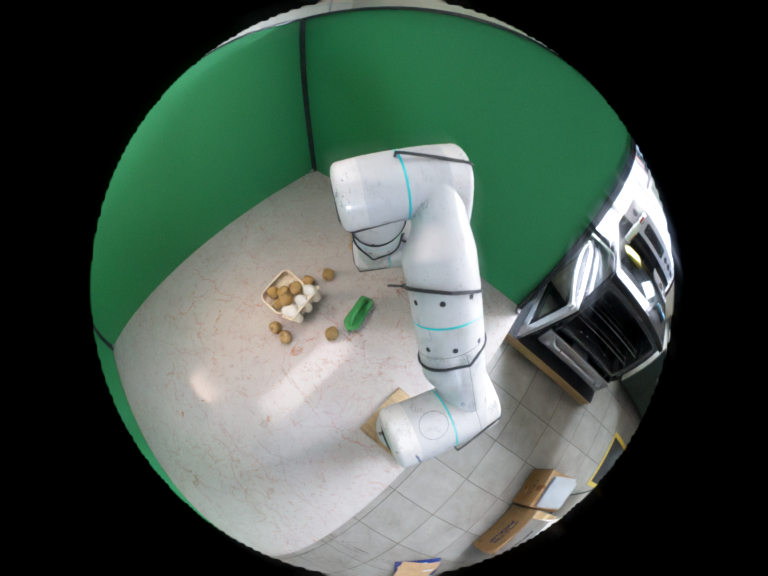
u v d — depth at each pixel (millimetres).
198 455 603
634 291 842
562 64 263
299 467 650
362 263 683
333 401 774
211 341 839
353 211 299
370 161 290
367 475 655
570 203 564
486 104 546
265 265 1025
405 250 338
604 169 413
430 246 307
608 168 400
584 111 345
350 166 289
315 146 1221
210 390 744
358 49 627
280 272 935
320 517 559
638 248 1028
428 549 975
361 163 289
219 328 869
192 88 499
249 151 970
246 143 927
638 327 1124
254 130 911
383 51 589
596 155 408
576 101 342
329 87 854
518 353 1747
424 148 299
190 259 1026
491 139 620
